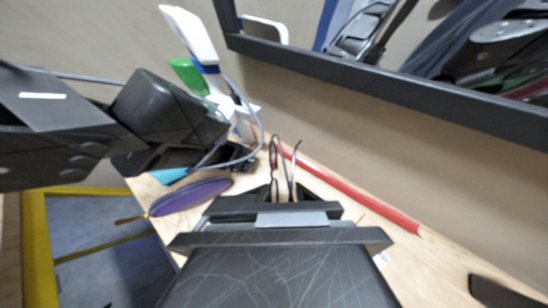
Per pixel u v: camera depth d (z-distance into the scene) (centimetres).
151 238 75.9
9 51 14.5
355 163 21.5
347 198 24.8
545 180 8.9
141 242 74.3
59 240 71.4
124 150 7.2
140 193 21.6
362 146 17.4
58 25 15.2
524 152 8.5
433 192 16.0
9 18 13.3
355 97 12.7
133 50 20.5
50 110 5.3
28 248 15.5
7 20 13.3
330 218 6.4
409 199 20.1
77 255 40.5
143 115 6.7
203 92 23.6
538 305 13.4
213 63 12.9
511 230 13.5
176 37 22.6
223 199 7.1
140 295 61.1
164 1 19.0
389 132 13.3
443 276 18.1
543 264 14.3
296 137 27.5
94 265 66.3
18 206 17.7
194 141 10.3
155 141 8.2
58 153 5.5
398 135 13.0
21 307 12.4
